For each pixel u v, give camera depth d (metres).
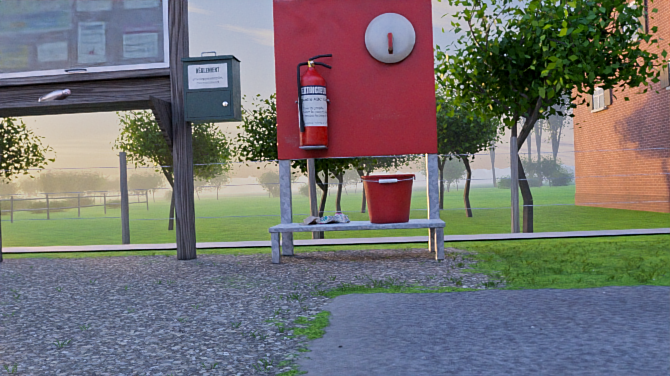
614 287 2.085
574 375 1.170
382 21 3.351
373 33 3.355
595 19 8.928
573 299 1.911
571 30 8.024
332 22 3.439
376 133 3.422
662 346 1.336
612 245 3.368
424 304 1.933
